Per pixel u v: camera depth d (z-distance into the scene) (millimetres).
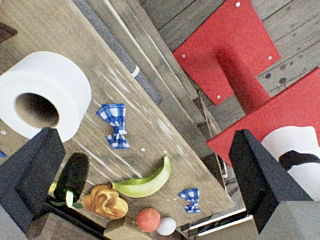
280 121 648
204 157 1029
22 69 380
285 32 1228
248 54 1293
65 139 473
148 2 1132
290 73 1383
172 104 843
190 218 871
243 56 1301
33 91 398
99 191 714
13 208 53
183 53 1289
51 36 433
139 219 777
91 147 624
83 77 475
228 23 1186
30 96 471
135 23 876
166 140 609
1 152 627
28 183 55
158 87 797
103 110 538
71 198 519
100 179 715
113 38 645
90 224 928
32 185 57
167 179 716
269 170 57
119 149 630
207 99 1502
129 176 706
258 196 55
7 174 54
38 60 414
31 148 62
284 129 656
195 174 701
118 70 478
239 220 1140
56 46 445
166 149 631
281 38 1249
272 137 666
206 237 1395
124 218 833
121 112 537
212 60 1316
